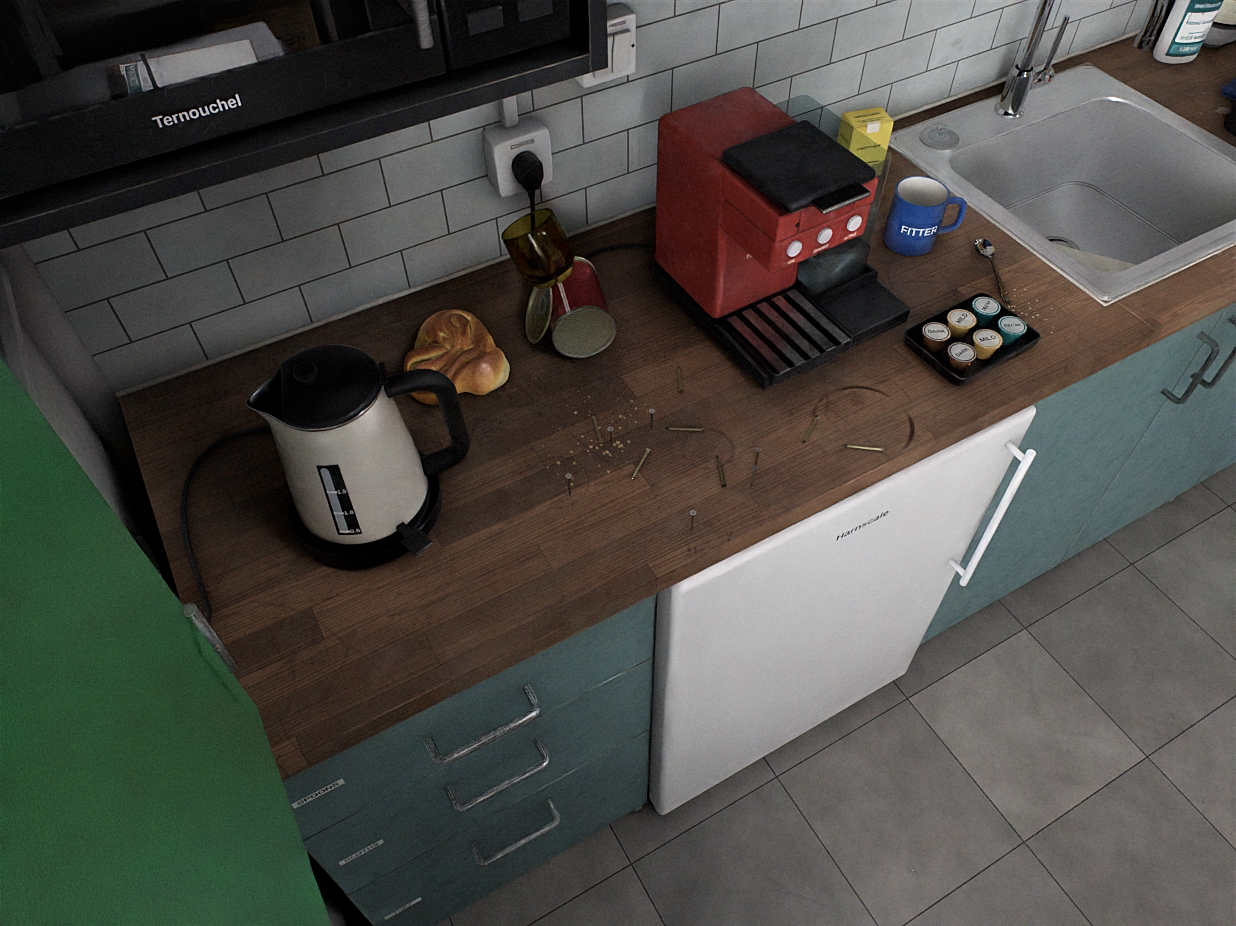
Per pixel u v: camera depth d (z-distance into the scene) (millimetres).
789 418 1227
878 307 1317
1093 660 1984
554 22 773
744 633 1316
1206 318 1450
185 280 1203
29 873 173
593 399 1253
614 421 1228
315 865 1520
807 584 1309
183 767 314
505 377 1267
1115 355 1312
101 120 652
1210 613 2052
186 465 1189
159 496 1159
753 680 1474
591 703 1279
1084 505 1822
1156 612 2055
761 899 1695
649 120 1401
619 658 1224
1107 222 1753
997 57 1701
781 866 1730
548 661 1127
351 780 1083
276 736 961
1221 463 2149
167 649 369
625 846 1756
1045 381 1264
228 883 306
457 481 1168
